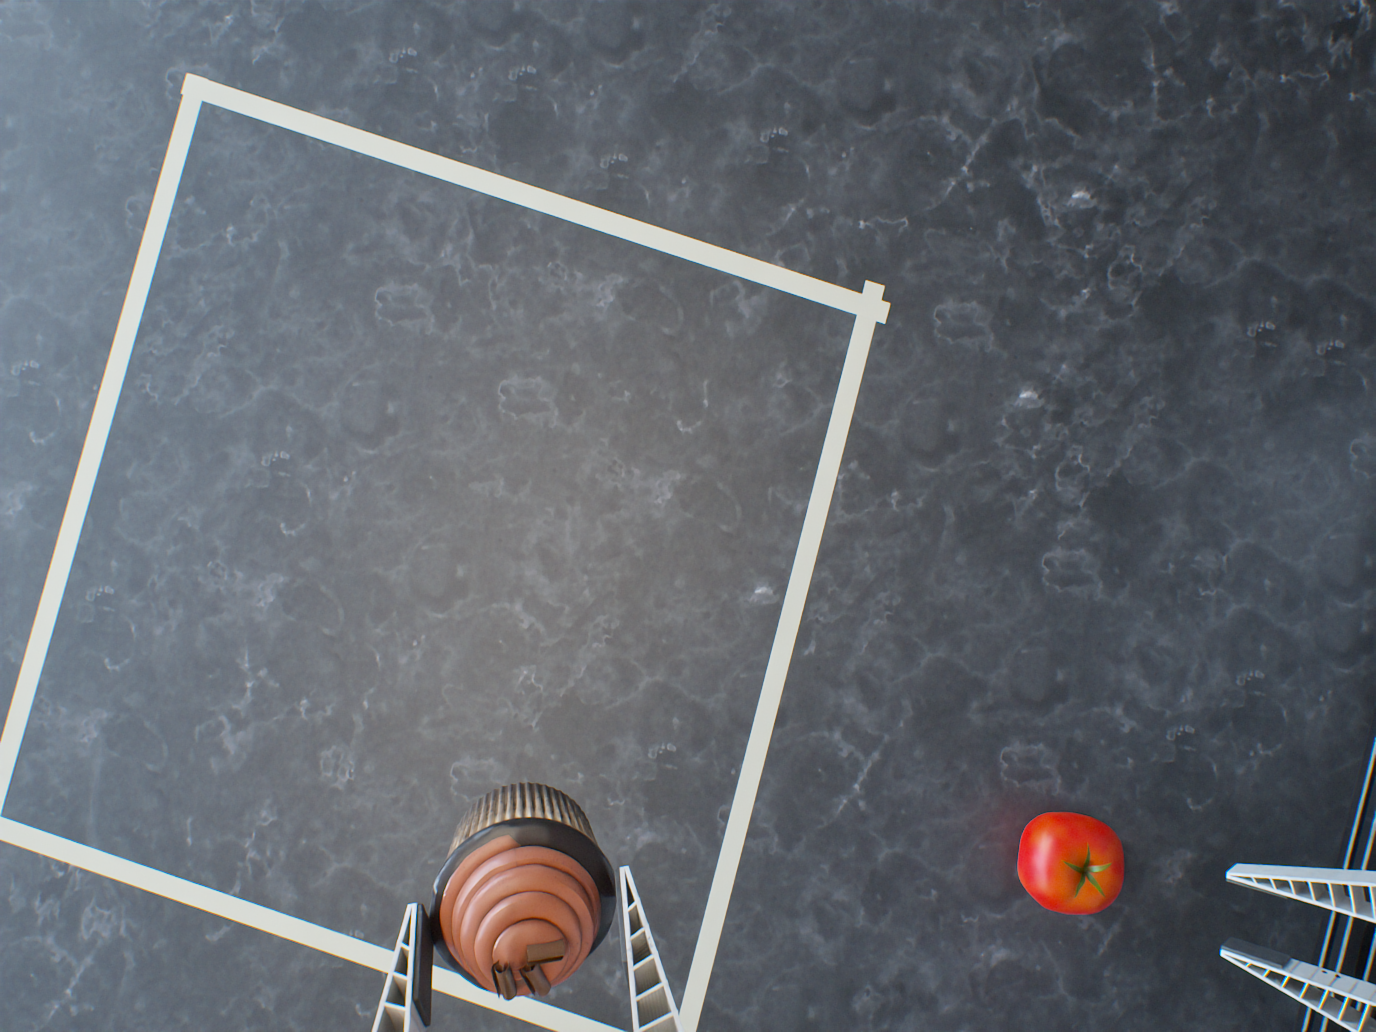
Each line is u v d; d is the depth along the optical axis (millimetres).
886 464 755
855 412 756
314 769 750
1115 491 753
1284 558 751
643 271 760
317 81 765
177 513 756
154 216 762
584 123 763
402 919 747
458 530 755
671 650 752
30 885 749
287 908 747
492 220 761
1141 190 760
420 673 752
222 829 749
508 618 753
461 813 749
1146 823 746
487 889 379
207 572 755
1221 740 748
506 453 756
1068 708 749
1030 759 748
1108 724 749
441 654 752
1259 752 748
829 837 747
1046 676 750
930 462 755
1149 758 748
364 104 764
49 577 755
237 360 759
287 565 755
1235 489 753
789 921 746
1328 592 751
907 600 752
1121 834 746
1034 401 756
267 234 762
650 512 755
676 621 752
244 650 753
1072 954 744
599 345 758
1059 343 757
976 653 751
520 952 375
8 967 747
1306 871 625
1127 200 760
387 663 752
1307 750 747
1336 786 747
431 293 760
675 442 756
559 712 751
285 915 747
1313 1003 614
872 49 764
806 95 763
